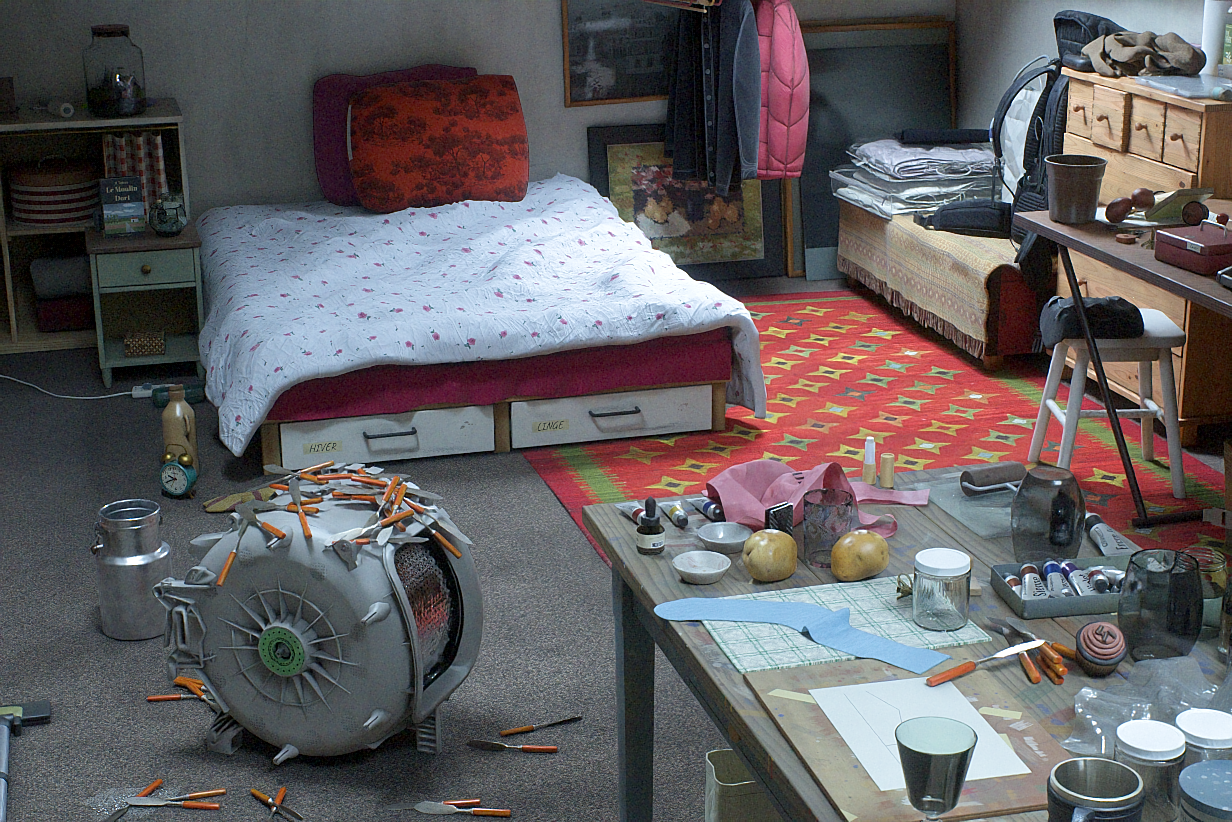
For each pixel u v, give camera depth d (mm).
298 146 7089
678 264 7518
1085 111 5916
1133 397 5773
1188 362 5510
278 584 3634
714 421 5754
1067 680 2421
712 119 7018
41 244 6924
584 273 5992
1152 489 5246
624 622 2997
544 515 5103
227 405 5291
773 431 5751
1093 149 5866
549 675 4172
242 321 5546
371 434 5448
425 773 3757
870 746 2235
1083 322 4988
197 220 6980
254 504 3682
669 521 2964
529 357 5505
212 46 6902
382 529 3635
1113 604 2612
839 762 2202
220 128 6993
